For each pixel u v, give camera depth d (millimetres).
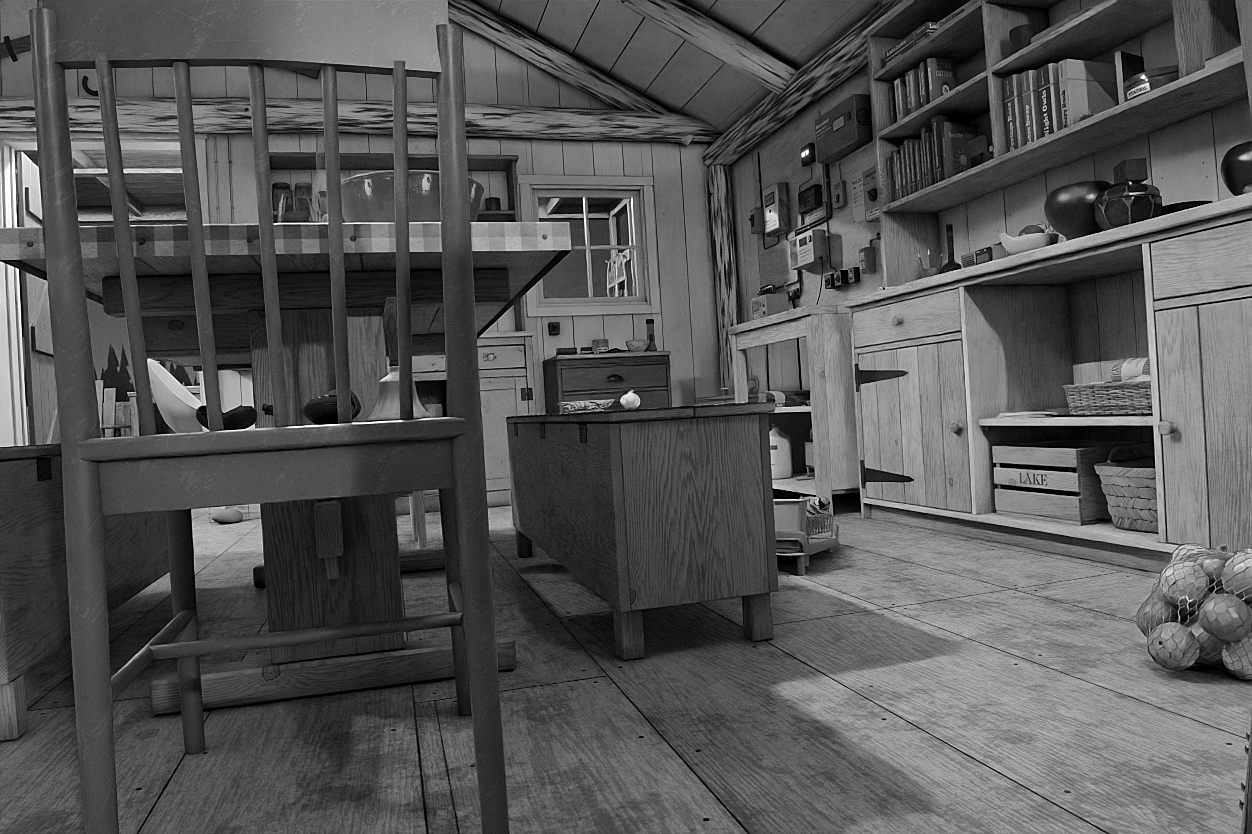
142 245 1149
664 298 4943
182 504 812
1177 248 1762
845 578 2078
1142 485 1956
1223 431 1686
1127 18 2136
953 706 1184
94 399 792
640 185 4905
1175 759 958
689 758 1071
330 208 825
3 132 4008
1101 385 2068
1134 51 2271
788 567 2262
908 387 2741
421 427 864
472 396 880
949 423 2549
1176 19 1883
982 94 2671
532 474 2298
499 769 856
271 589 1391
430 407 4233
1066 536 2157
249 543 3381
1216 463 1705
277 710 1340
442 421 871
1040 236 2209
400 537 3315
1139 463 2159
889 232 3090
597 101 4848
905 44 2924
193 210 790
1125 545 1977
